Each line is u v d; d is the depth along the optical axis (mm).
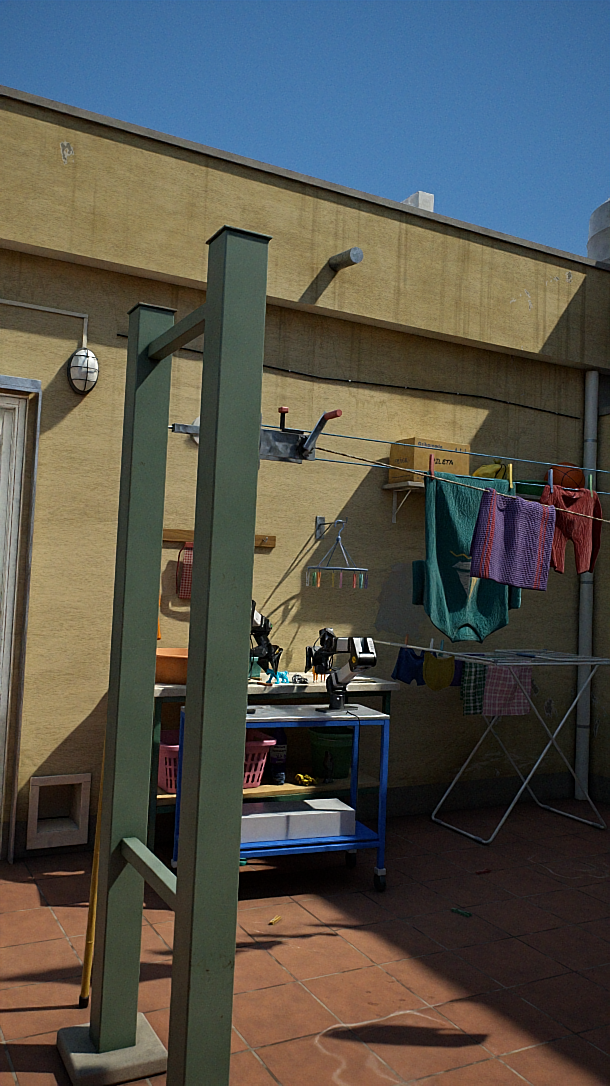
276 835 3457
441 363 4937
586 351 5314
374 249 4597
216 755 1716
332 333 4598
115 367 4033
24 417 3880
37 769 3816
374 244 4597
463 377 5009
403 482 4530
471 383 5036
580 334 5293
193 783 1719
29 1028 2381
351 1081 2197
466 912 3342
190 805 1726
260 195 4283
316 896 3467
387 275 4632
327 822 3539
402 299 4669
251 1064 2254
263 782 4009
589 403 5391
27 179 3749
